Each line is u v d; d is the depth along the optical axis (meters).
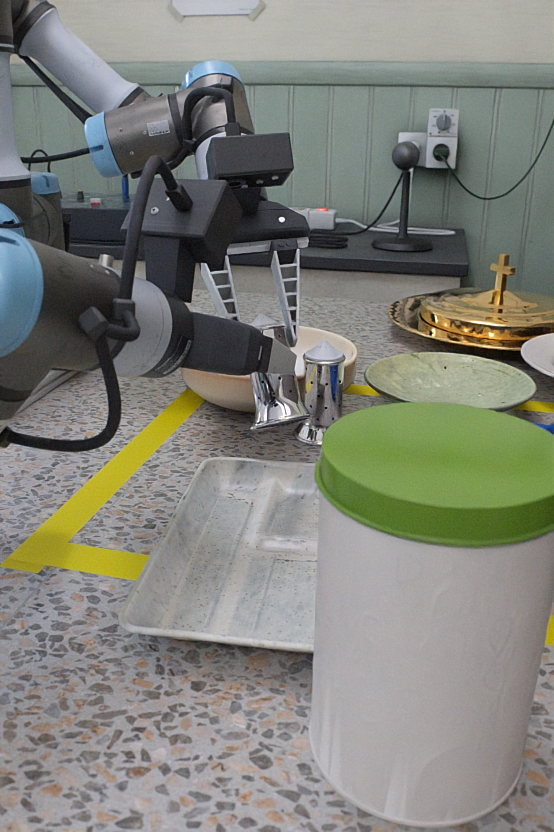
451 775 0.337
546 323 0.997
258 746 0.394
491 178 1.760
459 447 0.334
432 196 1.802
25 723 0.406
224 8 1.739
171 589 0.506
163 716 0.413
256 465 0.651
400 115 1.749
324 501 0.331
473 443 0.338
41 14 0.787
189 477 0.679
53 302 0.369
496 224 1.795
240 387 0.771
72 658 0.455
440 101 1.720
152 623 0.471
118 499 0.640
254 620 0.478
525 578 0.303
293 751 0.391
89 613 0.496
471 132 1.731
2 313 0.345
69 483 0.666
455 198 1.793
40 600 0.508
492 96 1.693
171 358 0.481
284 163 0.623
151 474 0.684
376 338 1.088
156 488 0.659
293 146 1.828
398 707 0.326
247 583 0.516
